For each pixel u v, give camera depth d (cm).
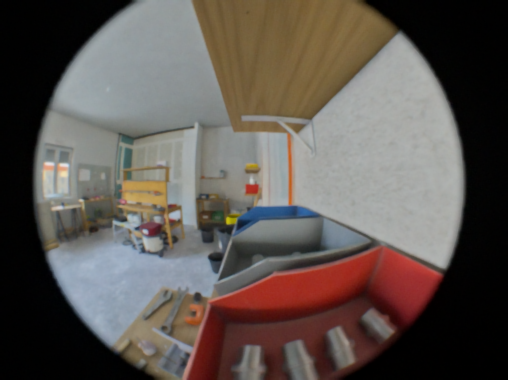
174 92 180.8
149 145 366.0
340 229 16.2
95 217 184.1
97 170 206.8
